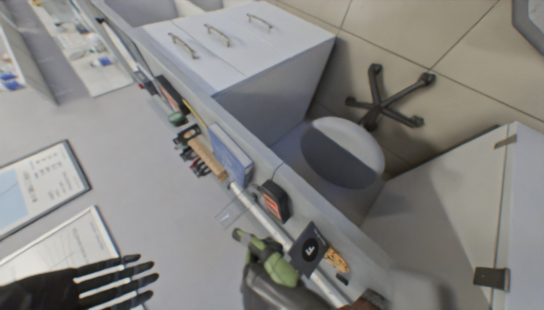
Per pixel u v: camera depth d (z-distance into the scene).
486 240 0.348
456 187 0.529
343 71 0.926
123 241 0.765
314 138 0.614
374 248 0.269
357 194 1.010
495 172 0.452
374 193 1.024
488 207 0.397
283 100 0.805
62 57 1.439
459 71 0.619
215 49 0.591
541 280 0.285
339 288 0.532
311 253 0.335
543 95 0.523
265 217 0.617
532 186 0.395
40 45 1.500
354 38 0.797
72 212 0.808
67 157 0.949
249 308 0.175
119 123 1.121
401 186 0.840
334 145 0.561
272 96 0.703
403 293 0.084
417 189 0.701
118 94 1.266
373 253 0.265
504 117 0.607
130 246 0.758
